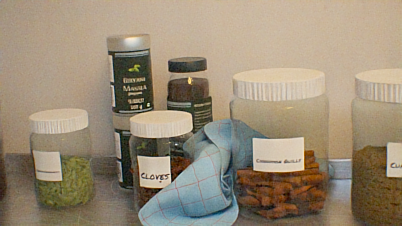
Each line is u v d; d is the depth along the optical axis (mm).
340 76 958
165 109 1027
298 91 783
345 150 979
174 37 1000
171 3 990
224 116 1009
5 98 1085
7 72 1074
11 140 1098
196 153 894
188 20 990
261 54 977
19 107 1082
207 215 850
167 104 937
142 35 936
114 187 986
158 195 811
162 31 1002
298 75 820
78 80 1049
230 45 984
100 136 1061
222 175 836
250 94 797
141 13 1004
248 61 983
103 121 1054
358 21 936
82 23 1028
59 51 1046
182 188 806
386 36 932
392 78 768
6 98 1084
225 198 832
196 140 921
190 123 853
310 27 953
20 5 1045
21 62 1065
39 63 1058
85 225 838
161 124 826
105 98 1045
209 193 815
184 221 832
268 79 801
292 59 968
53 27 1040
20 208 911
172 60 927
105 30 1022
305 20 952
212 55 993
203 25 987
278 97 782
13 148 1101
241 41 979
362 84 769
